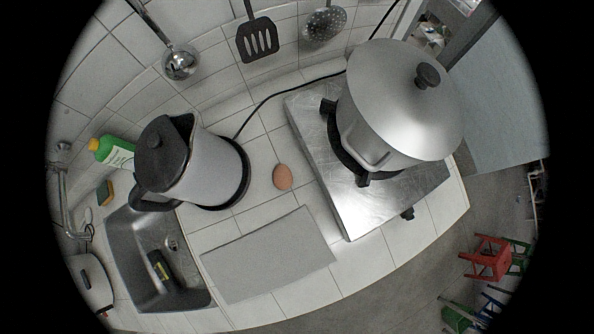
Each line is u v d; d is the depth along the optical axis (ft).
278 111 1.509
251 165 1.425
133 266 1.470
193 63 0.821
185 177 0.737
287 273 1.241
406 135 0.624
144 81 0.862
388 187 1.147
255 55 1.013
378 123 0.645
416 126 0.616
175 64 0.750
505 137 2.221
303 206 1.346
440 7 2.486
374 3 1.006
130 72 0.754
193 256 1.281
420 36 5.247
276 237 1.297
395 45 0.713
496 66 1.804
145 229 1.842
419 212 1.324
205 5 0.674
